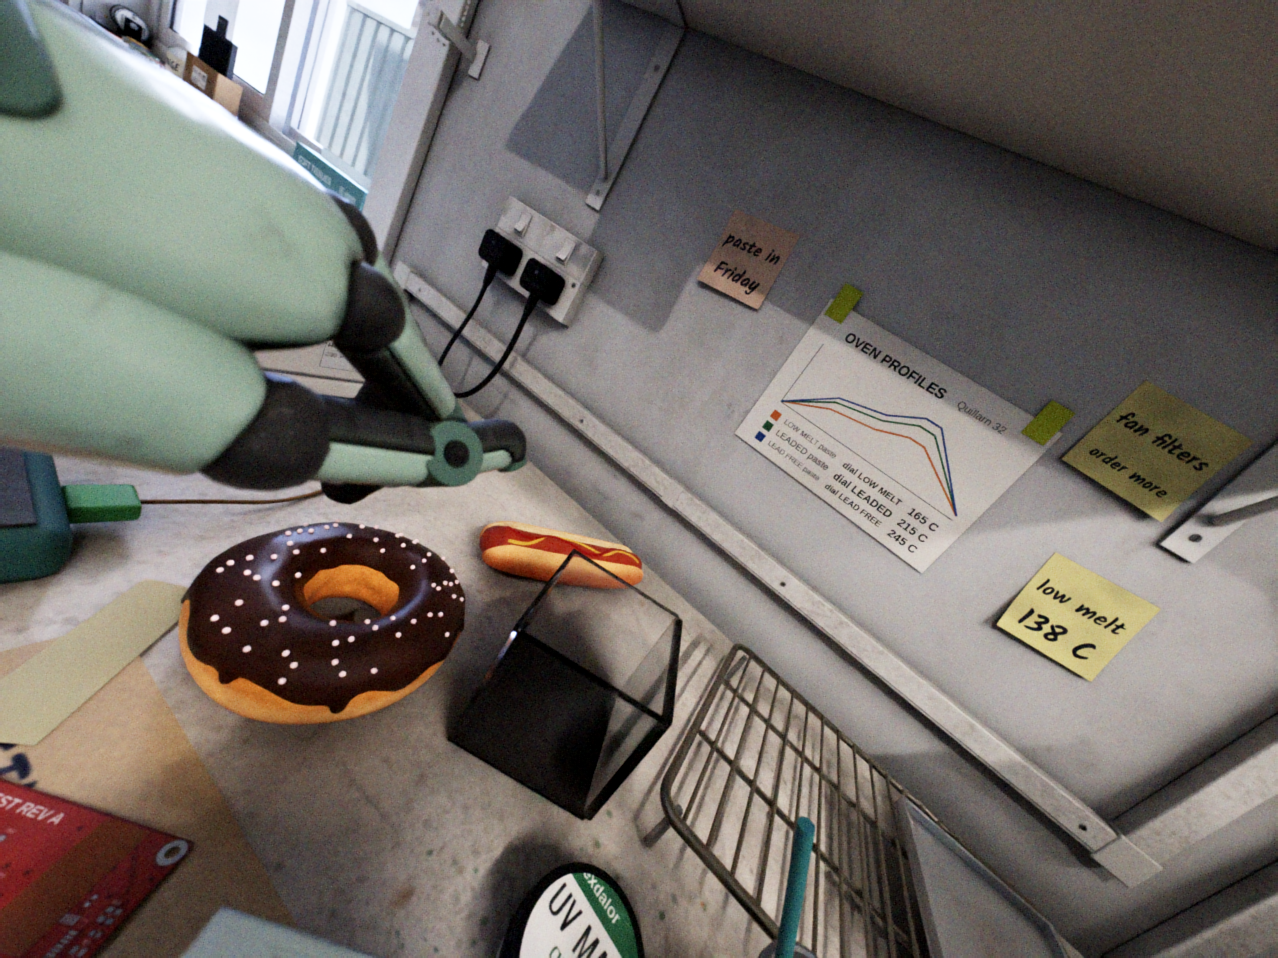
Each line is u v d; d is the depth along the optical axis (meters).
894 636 0.363
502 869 0.160
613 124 0.433
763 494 0.399
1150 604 0.295
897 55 0.292
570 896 0.147
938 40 0.267
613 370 0.455
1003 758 0.324
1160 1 0.192
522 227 0.466
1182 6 0.189
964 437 0.330
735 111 0.383
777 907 0.209
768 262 0.381
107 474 0.201
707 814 0.231
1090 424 0.300
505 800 0.181
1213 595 0.282
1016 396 0.316
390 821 0.154
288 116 0.864
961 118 0.306
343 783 0.155
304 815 0.143
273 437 0.058
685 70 0.398
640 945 0.147
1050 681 0.321
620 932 0.147
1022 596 0.323
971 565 0.336
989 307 0.319
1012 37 0.240
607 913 0.149
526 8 0.464
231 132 0.053
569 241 0.444
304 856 0.135
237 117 0.870
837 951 0.208
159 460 0.051
